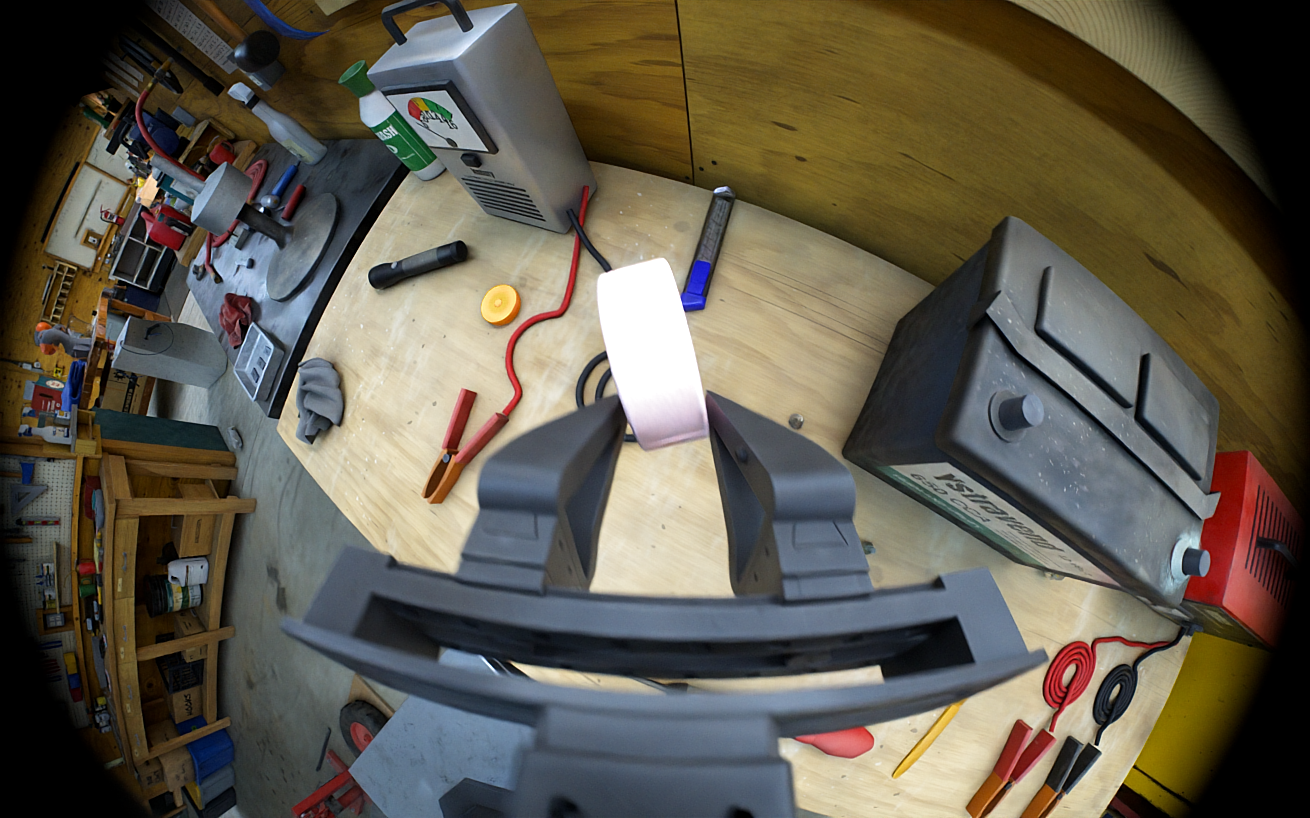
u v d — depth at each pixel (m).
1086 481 0.128
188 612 1.333
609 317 0.104
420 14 0.243
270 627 1.452
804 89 0.222
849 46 0.169
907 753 0.261
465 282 0.426
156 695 1.085
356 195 0.519
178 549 1.185
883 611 0.056
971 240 0.261
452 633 0.075
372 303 0.455
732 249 0.374
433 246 0.449
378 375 0.430
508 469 0.075
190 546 1.250
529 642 0.067
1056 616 0.252
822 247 0.359
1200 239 0.093
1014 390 0.144
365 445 0.418
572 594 0.065
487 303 0.398
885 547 0.306
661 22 0.211
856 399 0.331
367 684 1.285
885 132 0.220
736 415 0.111
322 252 0.500
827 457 0.080
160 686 1.131
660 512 0.346
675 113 0.310
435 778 0.345
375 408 0.423
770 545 0.072
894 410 0.245
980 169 0.195
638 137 0.367
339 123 0.538
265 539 1.536
